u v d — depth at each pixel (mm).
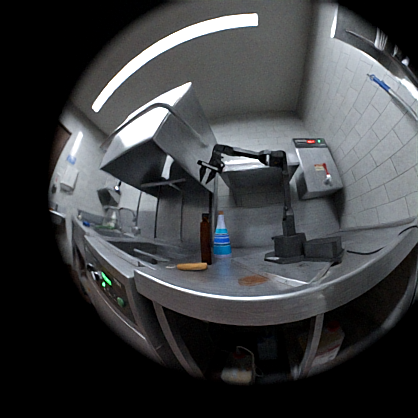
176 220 790
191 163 557
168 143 368
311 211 793
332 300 100
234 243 756
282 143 1091
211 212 807
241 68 791
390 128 230
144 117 376
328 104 651
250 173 718
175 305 112
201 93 1004
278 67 778
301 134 1127
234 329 423
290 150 897
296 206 820
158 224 795
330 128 727
